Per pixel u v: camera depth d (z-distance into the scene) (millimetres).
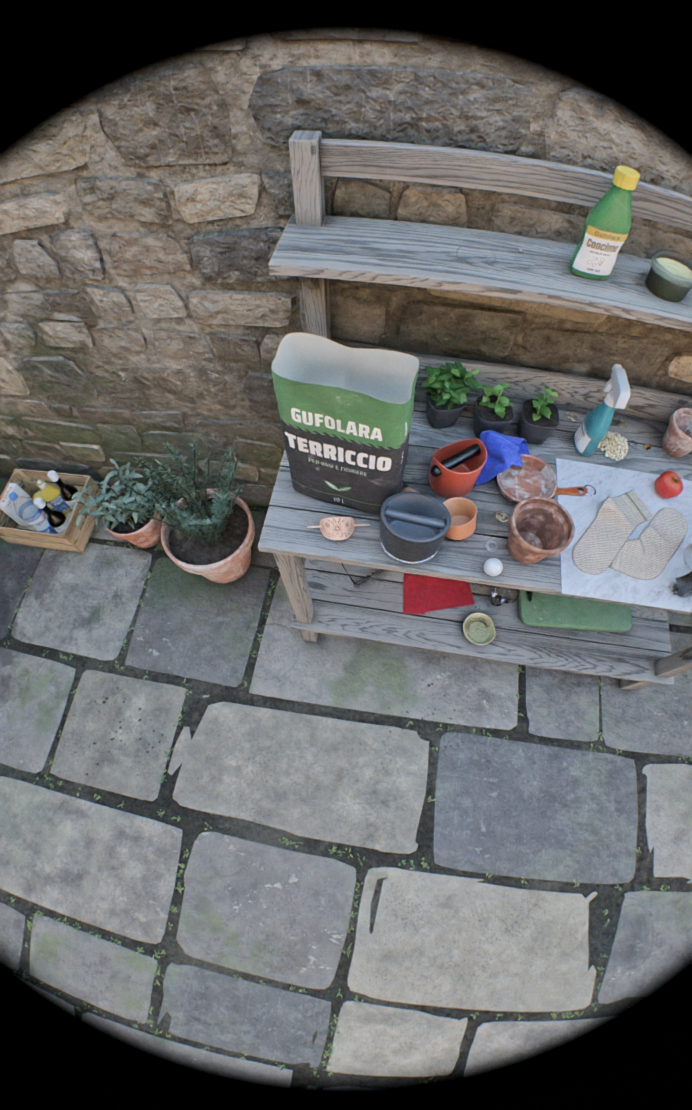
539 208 803
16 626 1819
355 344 1176
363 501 997
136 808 1531
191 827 1507
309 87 671
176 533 1720
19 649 1777
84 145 780
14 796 1536
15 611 1846
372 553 999
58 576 1914
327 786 1563
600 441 1059
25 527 2017
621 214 658
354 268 780
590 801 1518
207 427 1584
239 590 1877
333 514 1051
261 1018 1250
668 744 1589
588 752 1590
